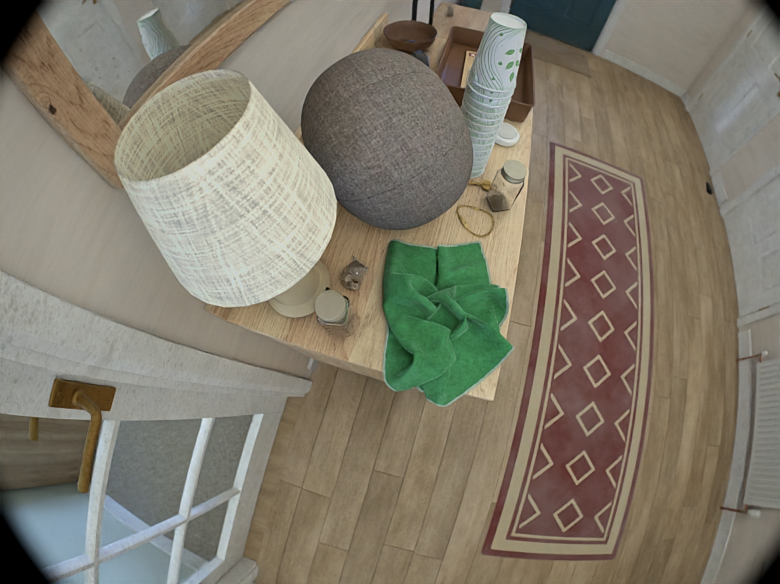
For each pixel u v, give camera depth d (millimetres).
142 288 337
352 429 1204
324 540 1039
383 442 1192
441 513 1098
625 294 1436
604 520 1065
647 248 1538
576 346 1340
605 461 1162
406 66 363
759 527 728
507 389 1277
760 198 1309
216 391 573
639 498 1097
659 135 1915
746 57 1244
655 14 1634
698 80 1909
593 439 1198
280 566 982
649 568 955
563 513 1087
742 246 1468
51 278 200
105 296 277
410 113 358
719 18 1309
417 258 576
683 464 1141
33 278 178
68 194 200
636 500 1095
